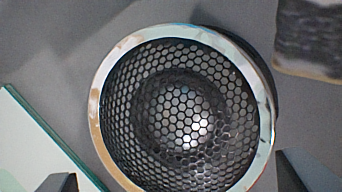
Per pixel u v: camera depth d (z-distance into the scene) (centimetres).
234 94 19.9
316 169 13.1
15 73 27.5
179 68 21.2
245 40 23.3
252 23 23.1
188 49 20.8
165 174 22.3
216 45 20.1
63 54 26.4
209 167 21.6
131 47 21.2
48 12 26.1
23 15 26.6
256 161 20.5
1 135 27.9
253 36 23.2
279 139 23.8
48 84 27.0
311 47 9.3
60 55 26.4
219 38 20.0
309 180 12.5
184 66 21.1
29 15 26.5
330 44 9.1
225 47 20.0
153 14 24.4
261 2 22.8
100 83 22.0
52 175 15.0
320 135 23.2
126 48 21.3
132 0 24.6
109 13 25.1
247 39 23.3
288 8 8.8
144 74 21.7
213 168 21.6
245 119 20.0
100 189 26.7
